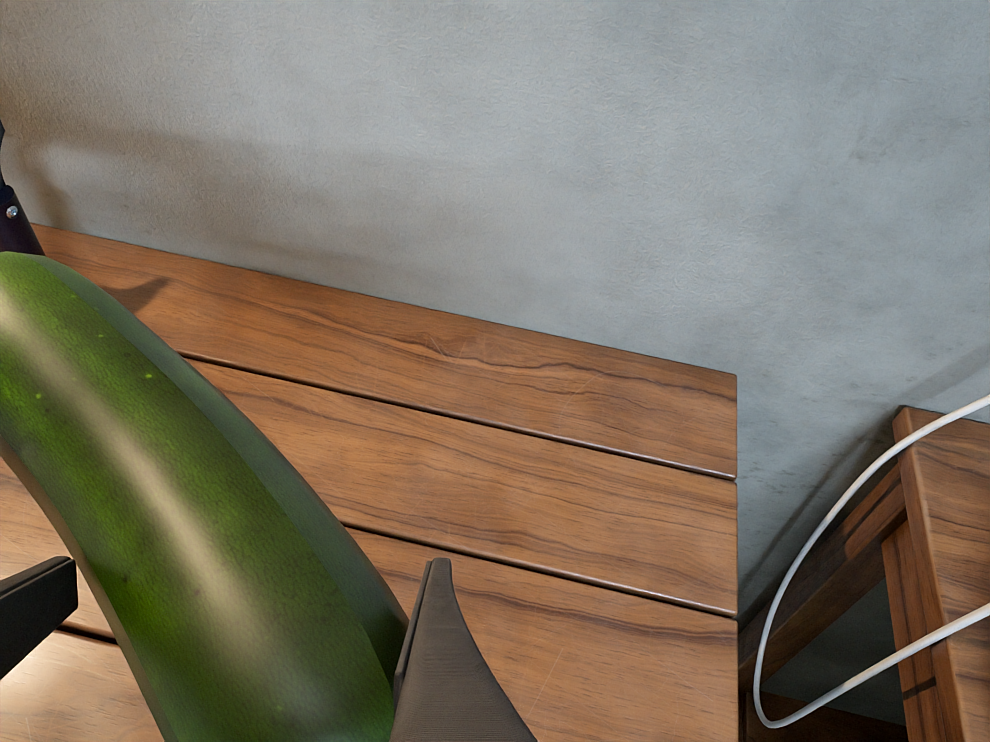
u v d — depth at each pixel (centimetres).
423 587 12.9
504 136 52.5
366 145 55.5
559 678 47.2
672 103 48.1
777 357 62.7
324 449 56.4
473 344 64.4
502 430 59.0
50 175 64.6
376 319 65.2
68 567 14.2
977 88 43.6
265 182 60.2
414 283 65.2
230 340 62.4
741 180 51.2
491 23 46.7
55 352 15.4
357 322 64.8
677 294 59.9
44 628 13.4
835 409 65.9
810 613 80.1
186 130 57.9
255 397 58.9
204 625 12.5
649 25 44.8
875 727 98.0
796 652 87.7
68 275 17.1
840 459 70.8
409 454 56.8
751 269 56.6
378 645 12.6
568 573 51.9
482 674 9.5
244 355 61.5
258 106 54.9
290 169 58.7
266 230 64.1
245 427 15.8
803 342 60.9
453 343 64.2
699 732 45.9
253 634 12.3
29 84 57.8
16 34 54.7
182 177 61.6
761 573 89.3
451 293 65.1
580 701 46.5
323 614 12.6
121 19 51.9
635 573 52.2
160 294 64.9
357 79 51.6
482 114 51.6
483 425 59.2
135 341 16.2
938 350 58.6
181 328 62.7
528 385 62.0
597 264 59.3
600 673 47.7
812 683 109.3
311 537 13.8
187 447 14.6
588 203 55.2
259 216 63.1
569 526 54.1
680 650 49.0
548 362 63.8
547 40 46.8
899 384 62.1
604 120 50.0
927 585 53.8
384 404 59.6
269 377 60.3
